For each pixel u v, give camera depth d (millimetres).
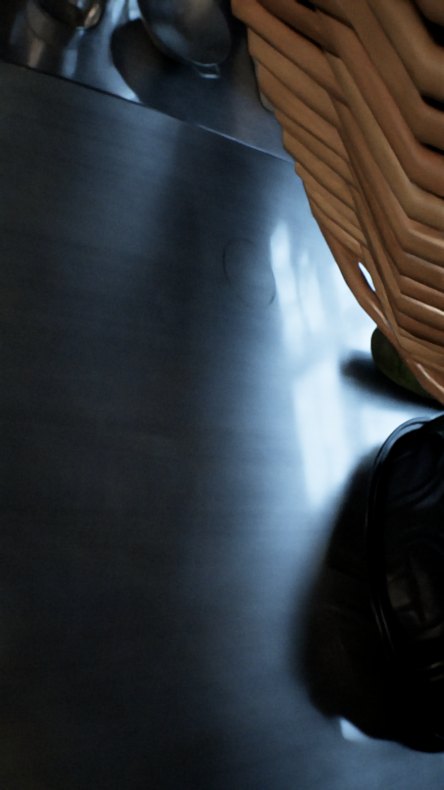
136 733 382
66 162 499
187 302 522
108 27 1483
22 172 472
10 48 1289
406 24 51
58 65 1350
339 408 582
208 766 400
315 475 538
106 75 1422
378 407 614
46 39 1331
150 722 390
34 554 385
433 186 66
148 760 380
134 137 551
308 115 105
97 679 381
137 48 1514
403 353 147
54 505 403
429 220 75
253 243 590
